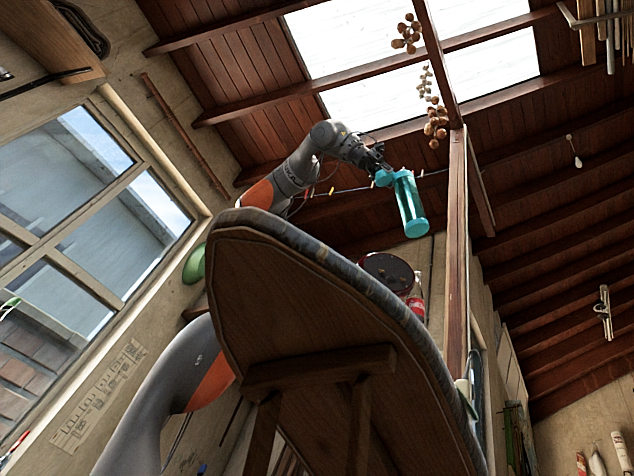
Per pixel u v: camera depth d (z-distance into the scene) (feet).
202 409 6.431
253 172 8.016
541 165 10.424
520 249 11.763
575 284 13.543
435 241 9.699
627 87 10.179
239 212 1.434
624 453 14.280
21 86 4.829
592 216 12.060
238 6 6.961
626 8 7.121
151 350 5.768
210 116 7.202
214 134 7.632
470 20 8.495
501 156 9.437
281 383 1.744
